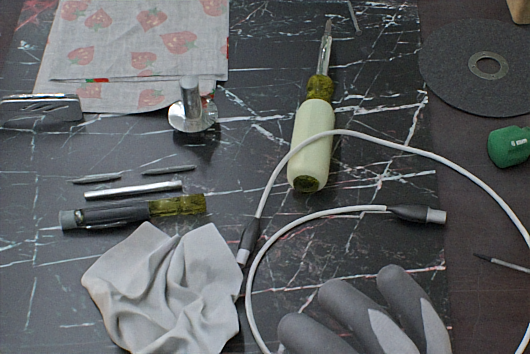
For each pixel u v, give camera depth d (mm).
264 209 685
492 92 759
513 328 619
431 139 728
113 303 601
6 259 659
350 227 673
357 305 382
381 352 382
